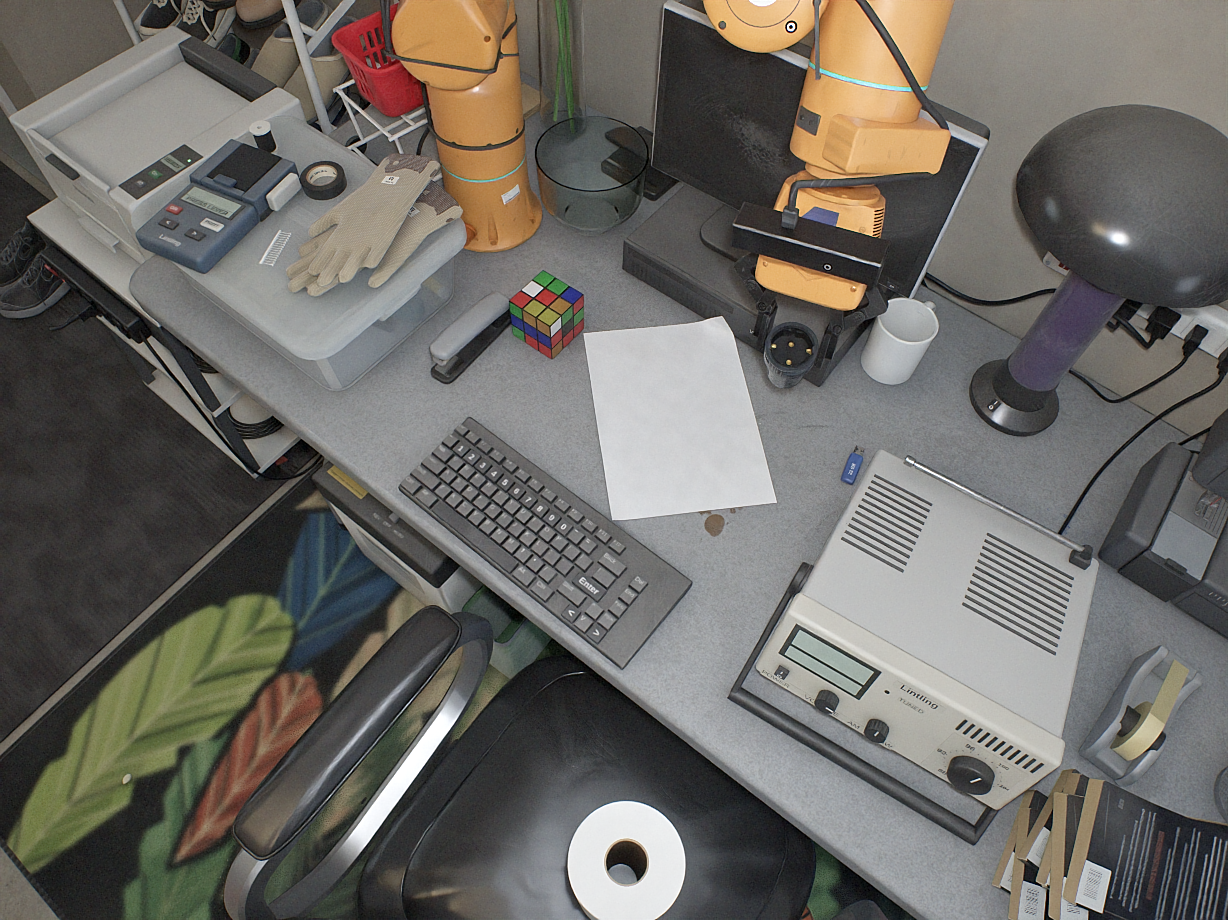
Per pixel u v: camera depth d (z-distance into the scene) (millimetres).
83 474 1886
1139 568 981
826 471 1078
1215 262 729
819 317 1122
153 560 1785
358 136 1331
